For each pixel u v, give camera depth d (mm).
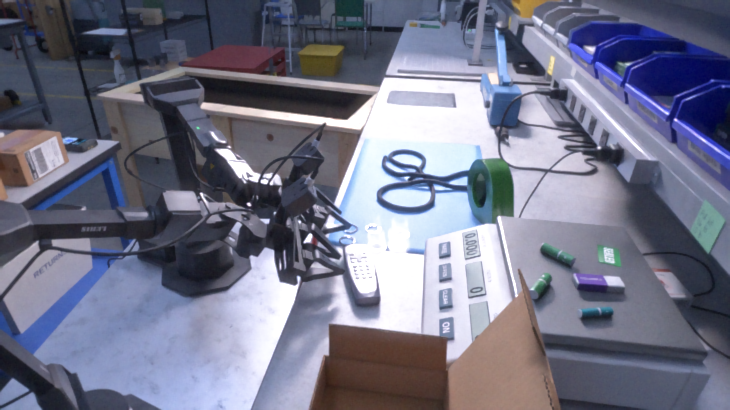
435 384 573
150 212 602
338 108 2559
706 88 694
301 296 762
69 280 1847
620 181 1162
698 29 969
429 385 576
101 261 2021
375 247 886
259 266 1128
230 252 1092
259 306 1003
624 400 568
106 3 5634
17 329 1628
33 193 1471
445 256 772
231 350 894
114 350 889
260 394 595
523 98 1790
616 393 565
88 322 953
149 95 878
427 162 1239
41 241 506
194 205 614
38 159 1543
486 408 444
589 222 984
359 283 761
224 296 1030
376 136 1407
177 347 898
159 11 3492
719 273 836
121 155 2438
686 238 936
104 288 1047
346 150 2001
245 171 784
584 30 1231
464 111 1636
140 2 5568
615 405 590
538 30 1701
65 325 944
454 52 2548
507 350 457
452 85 1940
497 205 902
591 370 552
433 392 581
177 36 5706
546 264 670
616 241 726
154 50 5837
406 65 2170
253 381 831
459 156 1279
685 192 638
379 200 1037
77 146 1749
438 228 950
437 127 1486
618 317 576
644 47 1016
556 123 1512
